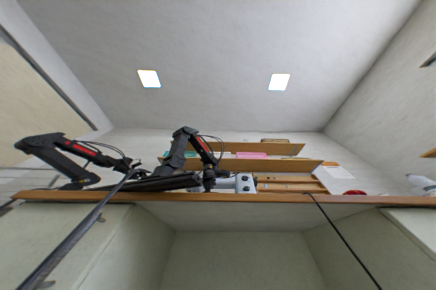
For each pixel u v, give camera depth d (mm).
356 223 450
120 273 335
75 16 1152
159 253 546
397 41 1221
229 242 705
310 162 1131
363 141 1489
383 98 1314
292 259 647
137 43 1293
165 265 610
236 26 1194
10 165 1059
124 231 344
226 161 1129
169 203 388
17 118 1086
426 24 1046
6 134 1034
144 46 1311
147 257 457
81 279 243
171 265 616
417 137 1074
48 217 333
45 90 1249
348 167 1358
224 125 2071
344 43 1282
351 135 1632
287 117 1947
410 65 1129
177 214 481
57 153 509
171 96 1710
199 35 1244
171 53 1354
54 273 243
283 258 649
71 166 530
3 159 1024
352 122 1625
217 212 457
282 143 1365
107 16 1151
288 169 1220
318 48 1313
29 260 258
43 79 1233
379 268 381
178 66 1444
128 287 366
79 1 1085
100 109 1854
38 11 1131
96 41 1284
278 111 1870
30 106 1157
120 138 1806
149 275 474
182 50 1334
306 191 1040
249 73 1493
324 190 1023
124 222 343
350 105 1658
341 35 1236
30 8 1117
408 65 1142
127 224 354
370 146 1416
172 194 368
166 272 594
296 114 1906
